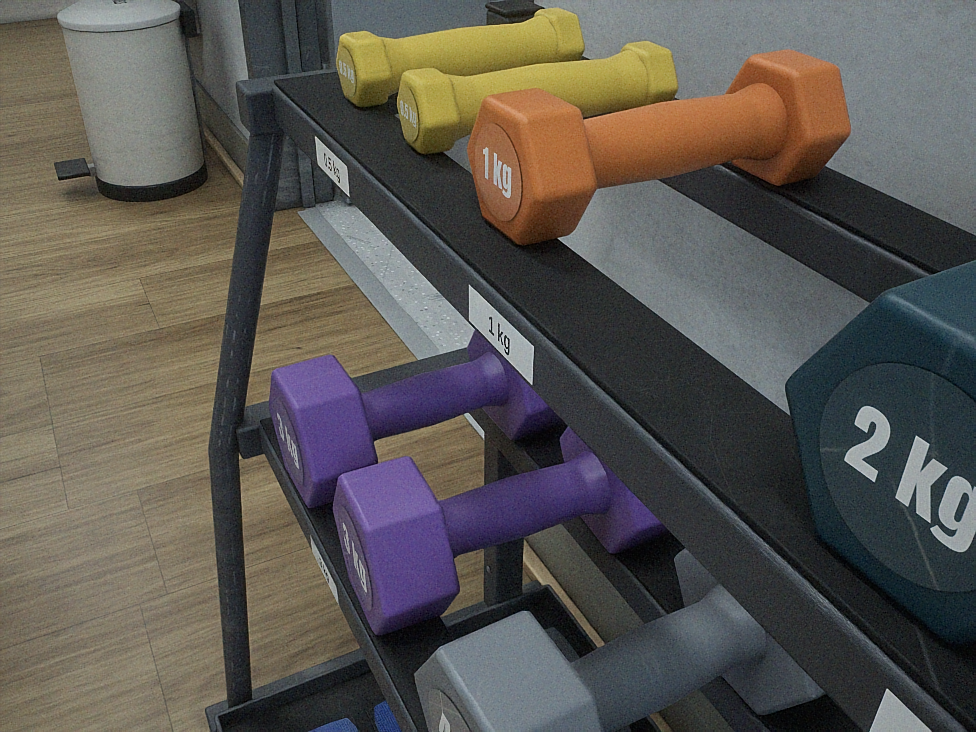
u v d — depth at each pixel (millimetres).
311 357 1388
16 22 3186
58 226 1773
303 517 583
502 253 352
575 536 594
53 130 2238
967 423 174
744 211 431
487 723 351
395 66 490
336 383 557
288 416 552
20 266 1631
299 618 965
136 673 903
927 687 189
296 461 566
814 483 216
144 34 1716
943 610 191
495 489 512
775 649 426
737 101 386
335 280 1594
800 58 396
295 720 804
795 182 415
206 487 1138
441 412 601
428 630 500
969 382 171
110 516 1092
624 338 301
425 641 494
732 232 607
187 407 1278
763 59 396
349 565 511
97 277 1598
